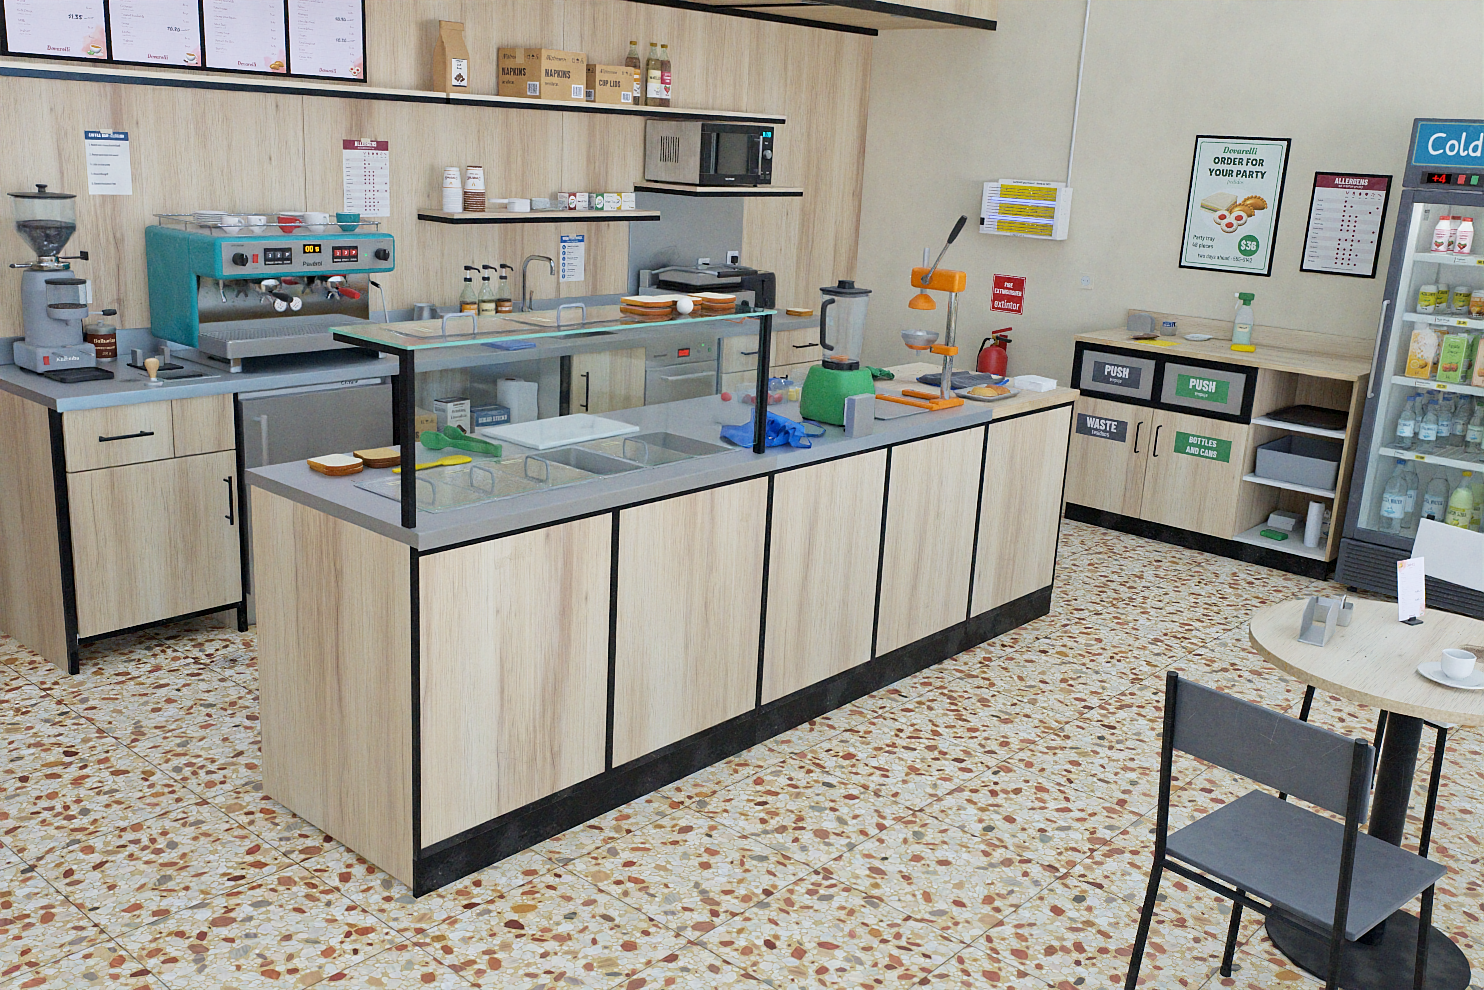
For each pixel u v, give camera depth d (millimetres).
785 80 7249
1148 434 6399
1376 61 6042
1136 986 3048
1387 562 5705
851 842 3595
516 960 3022
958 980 3033
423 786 3181
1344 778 2383
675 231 6842
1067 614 5431
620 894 3299
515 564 3252
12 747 3892
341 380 4848
